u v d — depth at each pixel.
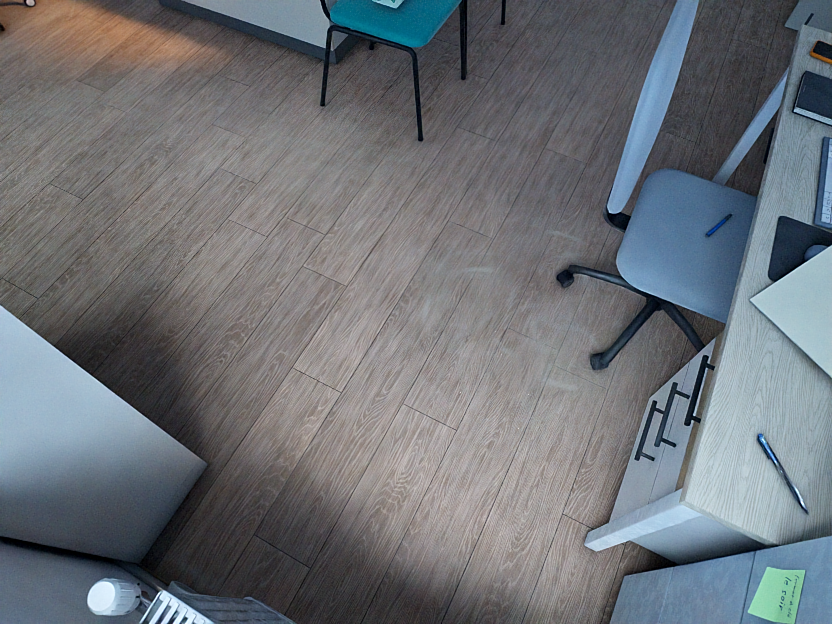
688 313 1.916
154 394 1.747
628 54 2.629
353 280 1.969
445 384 1.776
